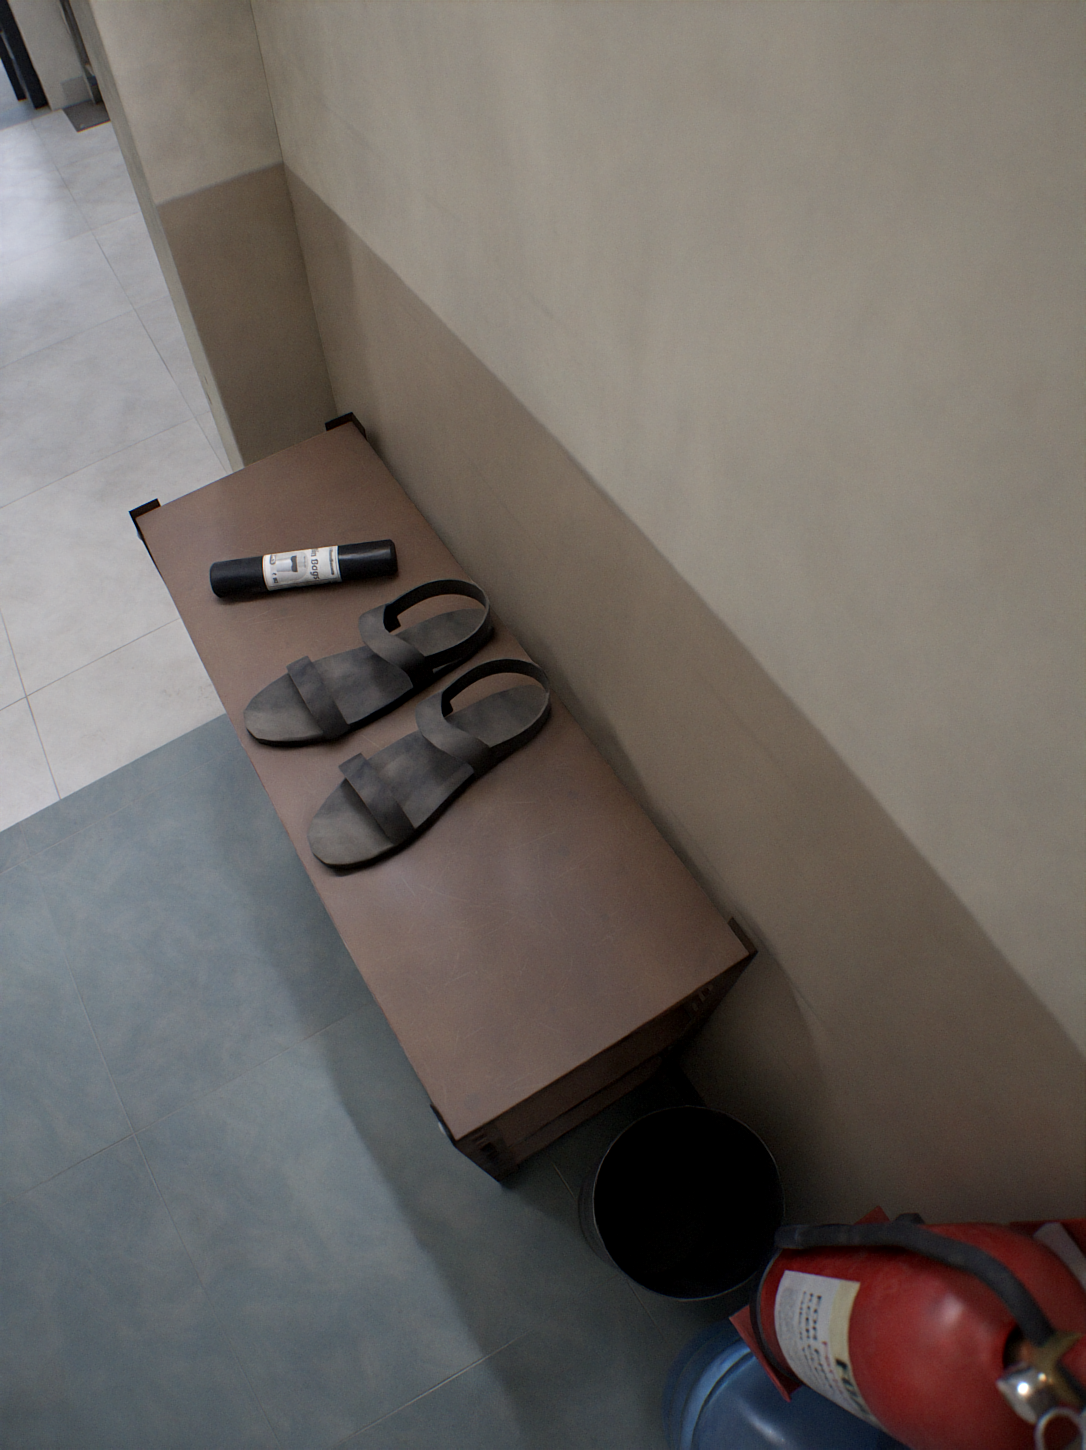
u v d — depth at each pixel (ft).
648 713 2.523
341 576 3.121
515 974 2.503
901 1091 2.193
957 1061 1.867
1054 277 0.869
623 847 2.693
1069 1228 1.641
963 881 1.564
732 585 1.806
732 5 1.031
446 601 3.148
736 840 2.399
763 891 2.398
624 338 1.696
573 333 1.855
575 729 2.893
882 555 1.362
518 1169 4.292
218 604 3.152
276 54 2.506
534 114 1.547
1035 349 0.939
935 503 1.207
